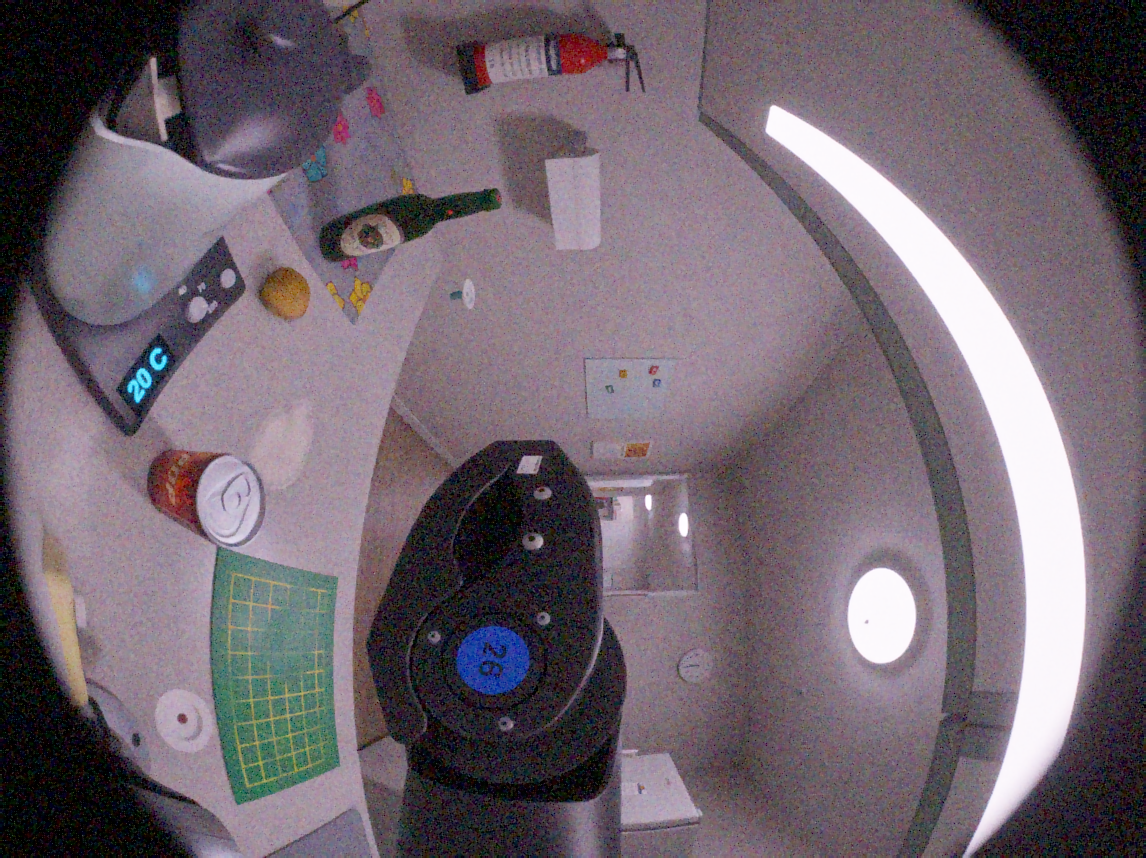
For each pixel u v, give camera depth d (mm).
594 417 2000
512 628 74
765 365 1510
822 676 1156
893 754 461
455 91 515
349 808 164
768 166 235
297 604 244
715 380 1647
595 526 100
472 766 52
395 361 493
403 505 1976
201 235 64
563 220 785
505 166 734
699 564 2521
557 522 102
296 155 71
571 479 121
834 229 168
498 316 1277
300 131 65
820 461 1531
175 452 115
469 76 417
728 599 2365
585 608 78
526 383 1702
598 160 656
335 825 121
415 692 59
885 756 493
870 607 892
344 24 139
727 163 689
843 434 1332
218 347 173
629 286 1140
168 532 113
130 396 79
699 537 2622
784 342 1347
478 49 373
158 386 104
